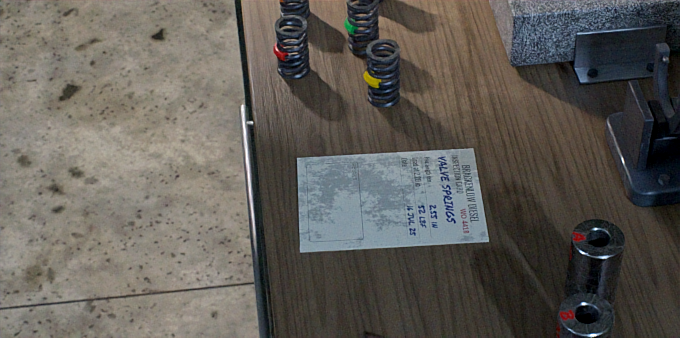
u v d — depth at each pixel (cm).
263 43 148.0
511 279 121.6
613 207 127.8
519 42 139.9
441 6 151.8
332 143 135.7
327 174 132.1
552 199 128.9
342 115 138.8
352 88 141.9
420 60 144.9
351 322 118.6
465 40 147.2
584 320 107.6
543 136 135.4
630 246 124.0
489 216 127.5
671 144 128.1
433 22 149.7
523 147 134.3
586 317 107.3
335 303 120.3
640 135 125.3
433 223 126.8
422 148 134.7
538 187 130.1
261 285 133.8
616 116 134.0
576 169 131.8
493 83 141.7
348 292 121.2
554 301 119.5
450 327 117.8
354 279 122.3
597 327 104.4
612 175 131.0
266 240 126.4
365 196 129.7
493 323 117.9
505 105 139.1
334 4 152.8
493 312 118.9
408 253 124.4
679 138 127.6
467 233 125.7
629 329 116.8
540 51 141.1
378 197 129.6
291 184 131.6
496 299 119.9
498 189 130.1
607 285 112.5
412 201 129.0
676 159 129.1
